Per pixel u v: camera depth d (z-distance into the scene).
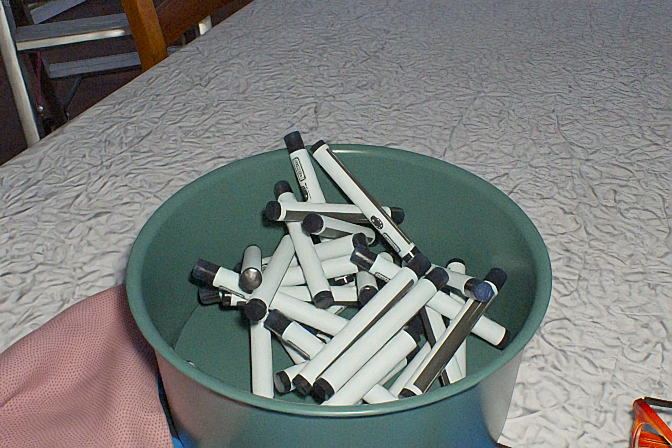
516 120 0.635
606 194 0.538
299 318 0.362
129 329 0.405
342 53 0.761
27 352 0.372
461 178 0.401
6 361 0.363
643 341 0.415
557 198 0.535
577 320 0.430
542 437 0.363
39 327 0.400
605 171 0.564
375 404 0.263
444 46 0.773
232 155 0.593
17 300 0.451
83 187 0.555
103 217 0.523
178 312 0.403
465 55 0.753
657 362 0.402
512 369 0.315
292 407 0.261
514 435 0.364
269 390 0.347
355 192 0.404
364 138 0.614
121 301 0.429
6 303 0.449
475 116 0.643
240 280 0.334
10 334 0.428
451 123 0.633
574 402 0.380
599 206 0.526
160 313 0.372
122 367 0.372
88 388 0.377
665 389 0.386
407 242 0.401
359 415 0.260
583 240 0.493
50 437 0.341
